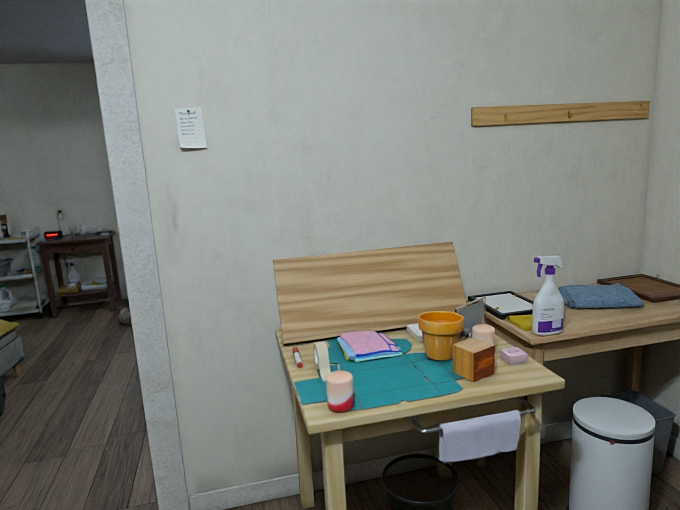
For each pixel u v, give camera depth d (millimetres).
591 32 2010
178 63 1678
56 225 4778
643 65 2095
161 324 1816
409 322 1867
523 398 1451
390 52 1837
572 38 1996
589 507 1786
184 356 1877
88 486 2212
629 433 1672
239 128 1765
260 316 1917
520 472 1515
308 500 2003
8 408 2942
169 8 1640
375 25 1806
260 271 1882
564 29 1980
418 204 1979
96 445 2523
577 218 2165
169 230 1776
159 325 1815
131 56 1641
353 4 1774
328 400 1311
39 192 4689
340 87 1819
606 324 1748
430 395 1361
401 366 1544
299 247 1900
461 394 1364
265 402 1991
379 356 1607
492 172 2028
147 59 1654
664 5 2050
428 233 2014
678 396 2167
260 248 1865
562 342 1731
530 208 2101
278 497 2074
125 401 2954
